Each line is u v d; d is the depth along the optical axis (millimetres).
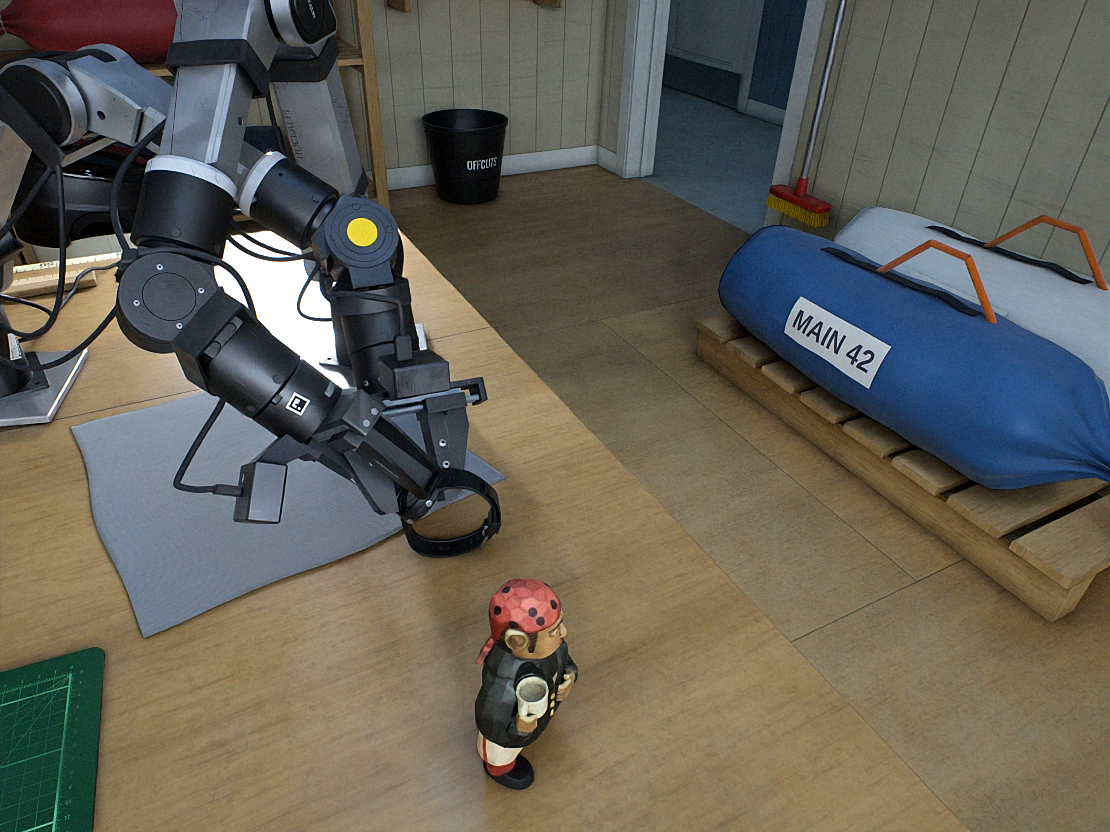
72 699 506
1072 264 1876
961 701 1243
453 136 2993
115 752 480
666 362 2137
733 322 2088
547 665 425
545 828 448
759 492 1673
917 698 1246
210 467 718
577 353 2166
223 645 550
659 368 2109
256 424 778
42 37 2172
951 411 1435
